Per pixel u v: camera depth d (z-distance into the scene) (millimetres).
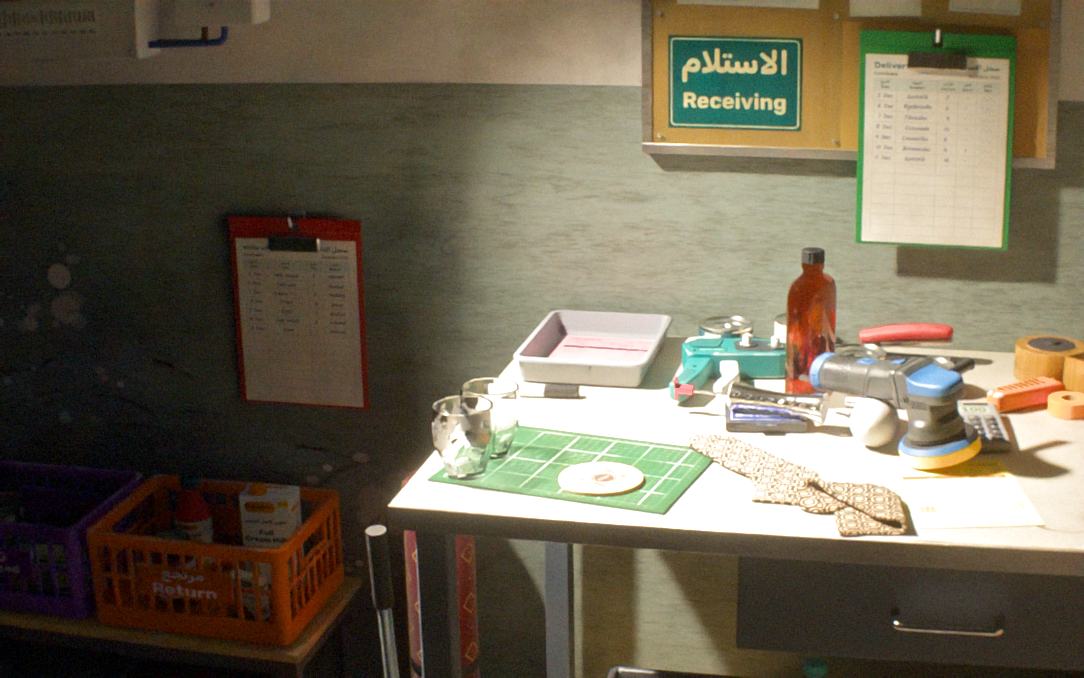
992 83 2303
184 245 2706
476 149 2544
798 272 2483
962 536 1773
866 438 2025
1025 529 1785
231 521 2795
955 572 1780
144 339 2774
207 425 2793
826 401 2123
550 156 2521
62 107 2687
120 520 2892
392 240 2619
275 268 2658
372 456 2736
